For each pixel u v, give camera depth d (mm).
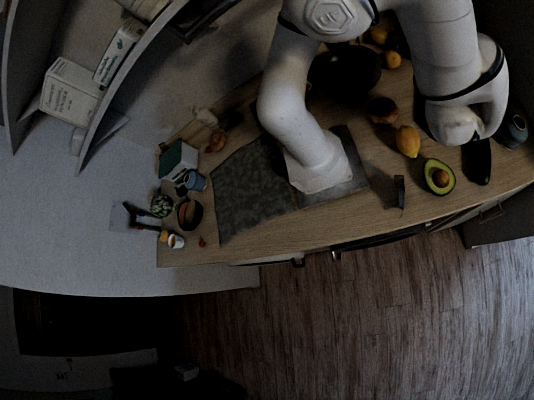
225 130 762
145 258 864
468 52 76
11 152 354
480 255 718
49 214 513
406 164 392
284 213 552
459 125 165
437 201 335
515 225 319
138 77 590
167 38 476
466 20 52
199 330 1852
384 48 465
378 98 437
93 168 725
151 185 998
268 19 468
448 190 300
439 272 870
